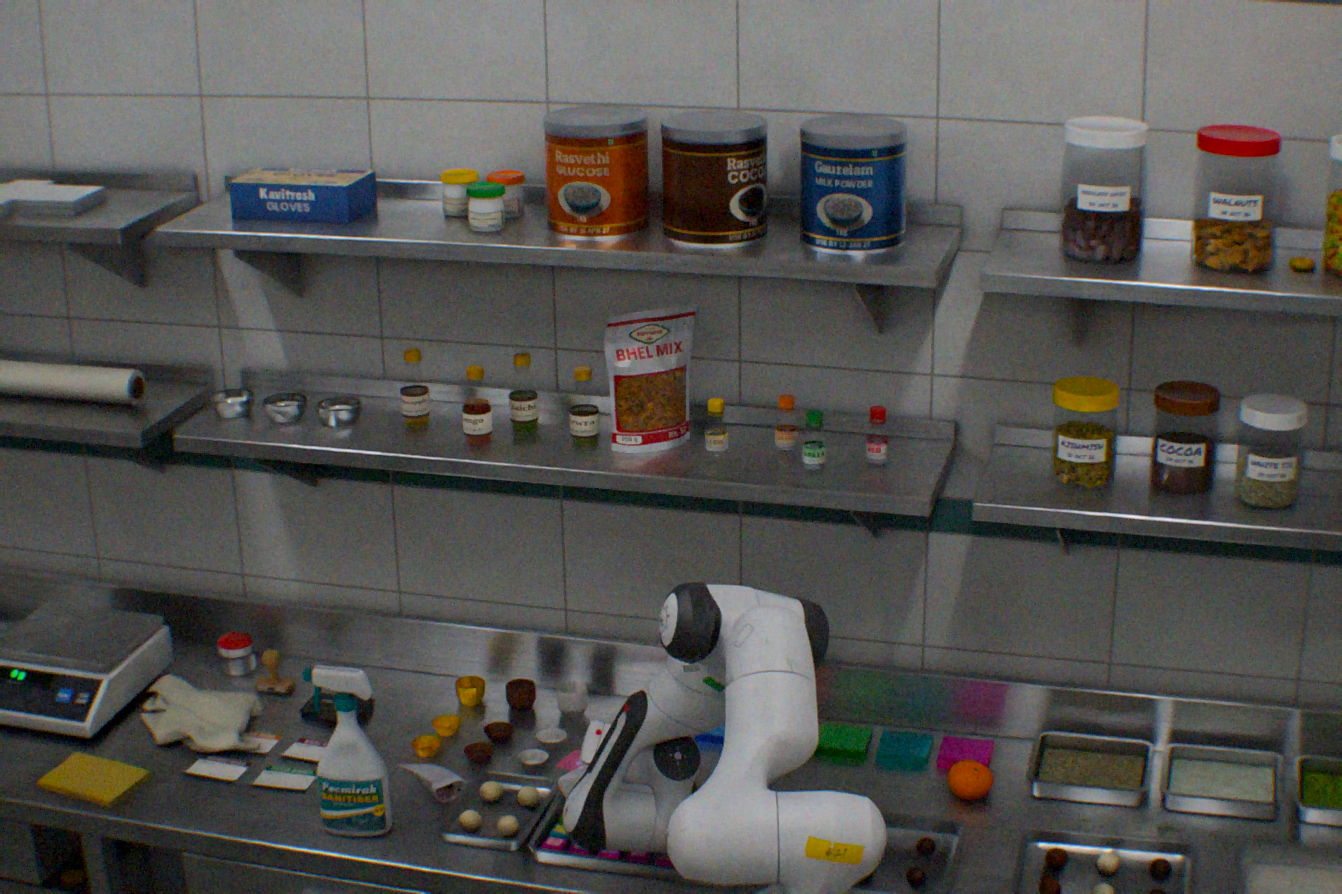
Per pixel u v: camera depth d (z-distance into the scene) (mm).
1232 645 3134
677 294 3182
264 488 3511
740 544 3303
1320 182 2853
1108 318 3010
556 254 2931
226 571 3593
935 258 2841
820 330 3140
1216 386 3000
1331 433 2976
